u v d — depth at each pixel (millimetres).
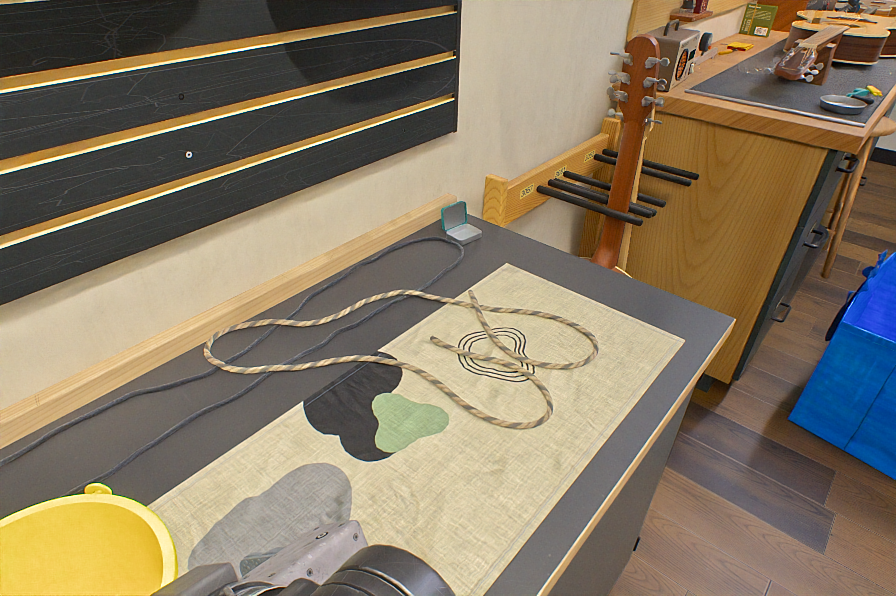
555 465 678
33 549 443
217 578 288
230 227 847
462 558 580
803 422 1795
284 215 917
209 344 837
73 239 667
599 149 1638
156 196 724
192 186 755
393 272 1021
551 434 717
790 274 1783
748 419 1827
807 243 1687
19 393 706
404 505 629
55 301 697
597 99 1616
